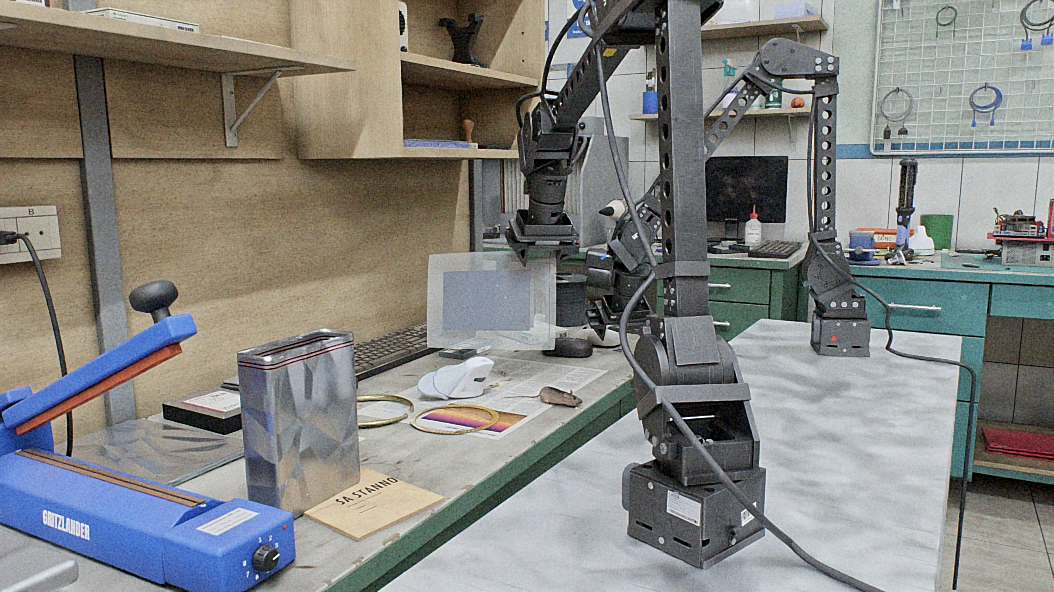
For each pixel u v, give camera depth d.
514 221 1.273
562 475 0.862
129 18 0.965
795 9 2.940
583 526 0.739
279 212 1.432
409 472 0.965
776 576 0.645
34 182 1.039
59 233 1.074
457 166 1.948
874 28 3.029
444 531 0.900
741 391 0.696
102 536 0.737
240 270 1.361
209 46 1.018
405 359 1.499
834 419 1.041
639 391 0.743
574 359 1.522
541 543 0.707
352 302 1.631
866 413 1.064
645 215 1.421
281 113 1.419
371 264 1.678
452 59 1.883
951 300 2.395
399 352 1.507
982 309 2.358
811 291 1.440
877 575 0.645
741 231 3.400
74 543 0.760
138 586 0.705
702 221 0.712
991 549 2.346
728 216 3.288
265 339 1.424
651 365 0.709
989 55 2.860
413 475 0.955
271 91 1.374
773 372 1.280
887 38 3.013
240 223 1.354
